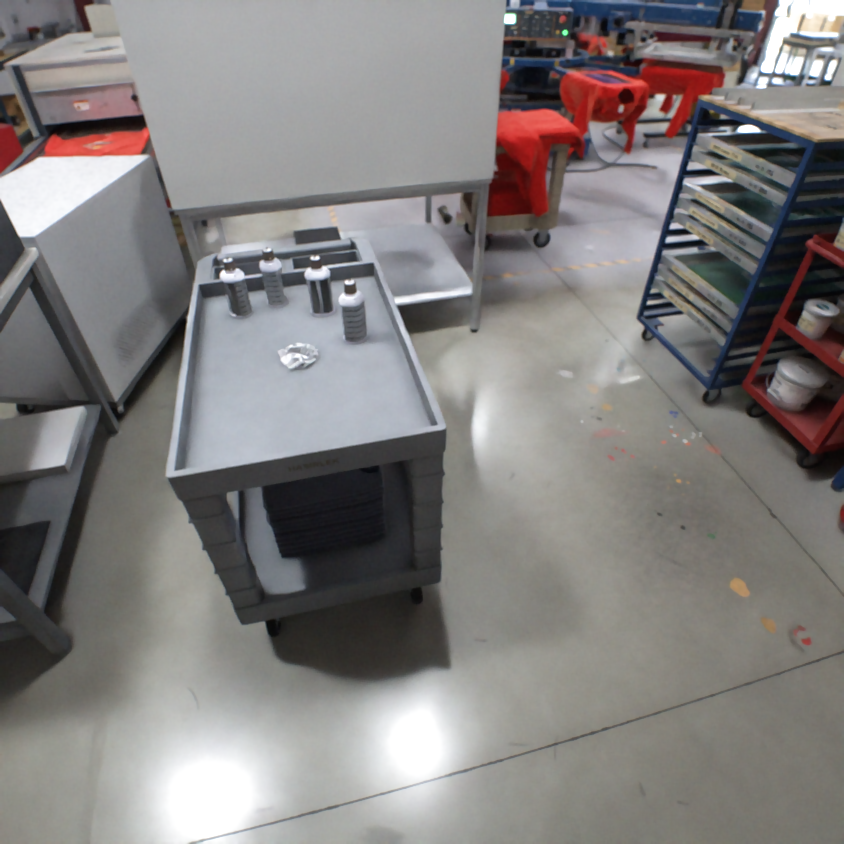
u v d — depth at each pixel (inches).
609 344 117.22
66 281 81.73
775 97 81.17
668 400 103.16
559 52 188.97
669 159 215.28
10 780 56.38
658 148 226.68
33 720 61.10
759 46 384.81
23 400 97.43
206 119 80.57
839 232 74.47
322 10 74.98
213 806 55.05
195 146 82.65
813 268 84.58
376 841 52.86
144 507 84.83
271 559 67.41
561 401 103.16
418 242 135.05
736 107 80.08
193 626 70.07
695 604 71.72
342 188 92.53
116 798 55.42
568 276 140.40
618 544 79.06
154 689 64.01
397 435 48.33
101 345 91.08
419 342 118.23
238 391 56.58
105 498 86.22
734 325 88.23
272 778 57.07
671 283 103.19
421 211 173.90
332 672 65.64
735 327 88.09
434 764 58.06
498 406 102.22
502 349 116.04
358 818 54.34
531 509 84.05
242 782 56.76
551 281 138.41
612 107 157.32
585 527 81.40
